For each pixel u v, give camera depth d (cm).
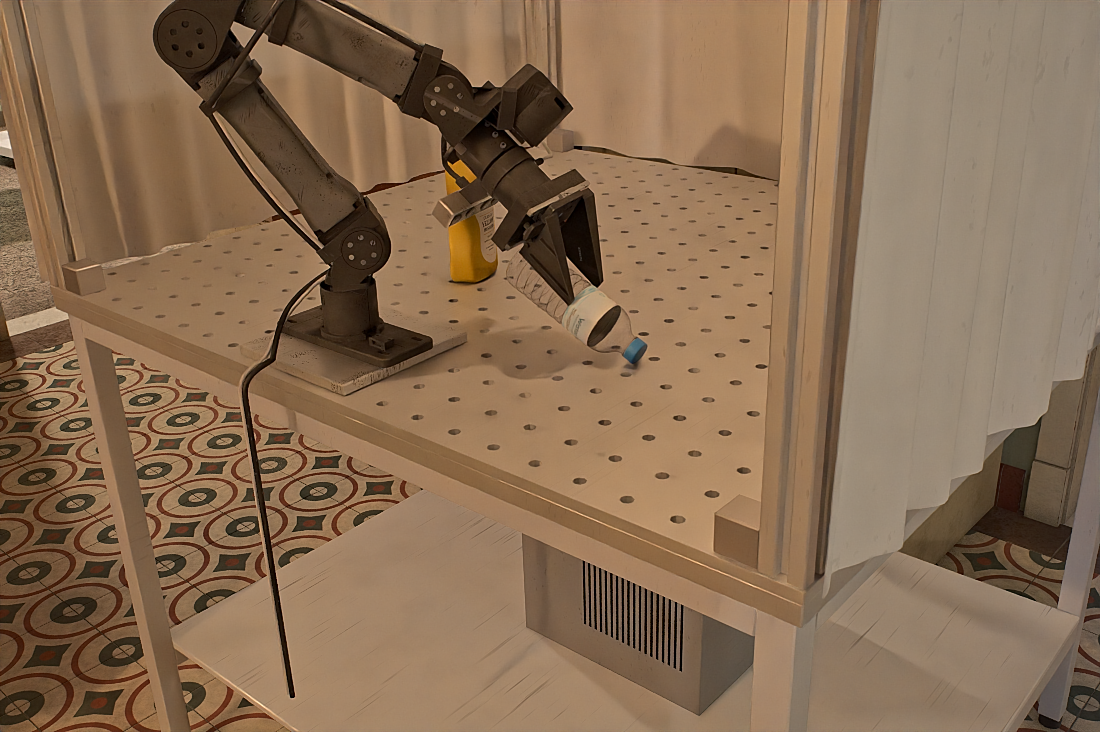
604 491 93.2
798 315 73.1
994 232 85.2
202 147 163.0
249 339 127.2
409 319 127.9
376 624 174.1
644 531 88.0
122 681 198.4
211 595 221.8
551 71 207.3
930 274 75.3
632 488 93.5
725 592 84.5
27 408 305.7
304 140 112.3
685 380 113.2
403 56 109.6
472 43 198.6
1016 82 80.8
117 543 240.7
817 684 158.1
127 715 190.2
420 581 184.5
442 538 196.4
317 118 176.1
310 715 155.4
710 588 85.4
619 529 89.8
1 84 138.0
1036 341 98.2
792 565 79.3
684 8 187.4
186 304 138.6
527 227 114.1
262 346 121.7
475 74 200.9
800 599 79.7
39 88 136.0
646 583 91.4
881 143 68.7
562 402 109.3
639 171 194.1
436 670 163.5
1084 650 198.1
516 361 119.0
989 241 85.3
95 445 283.9
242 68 106.7
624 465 97.2
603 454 99.2
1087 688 189.0
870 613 172.8
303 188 112.8
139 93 152.9
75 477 268.6
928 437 86.5
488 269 143.5
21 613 218.2
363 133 183.9
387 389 113.4
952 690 156.1
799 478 76.3
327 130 179.5
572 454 99.4
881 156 69.1
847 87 65.3
